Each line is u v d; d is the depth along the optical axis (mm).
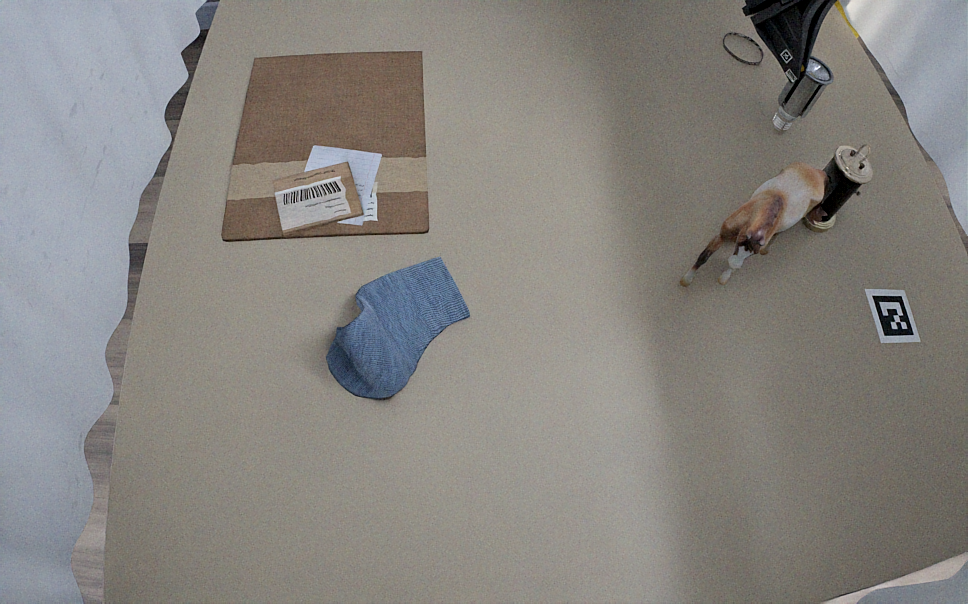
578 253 604
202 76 674
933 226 684
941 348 600
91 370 459
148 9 553
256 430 498
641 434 527
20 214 365
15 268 366
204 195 597
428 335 542
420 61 702
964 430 555
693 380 554
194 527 456
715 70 758
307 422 506
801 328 591
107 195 515
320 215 588
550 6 782
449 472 499
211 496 469
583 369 550
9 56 325
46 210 396
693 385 552
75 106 436
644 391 545
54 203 409
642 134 687
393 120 656
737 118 720
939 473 530
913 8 721
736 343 576
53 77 394
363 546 465
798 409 550
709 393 550
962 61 638
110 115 503
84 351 458
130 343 520
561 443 518
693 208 645
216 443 489
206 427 494
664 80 735
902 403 563
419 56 706
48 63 383
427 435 511
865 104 776
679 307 588
